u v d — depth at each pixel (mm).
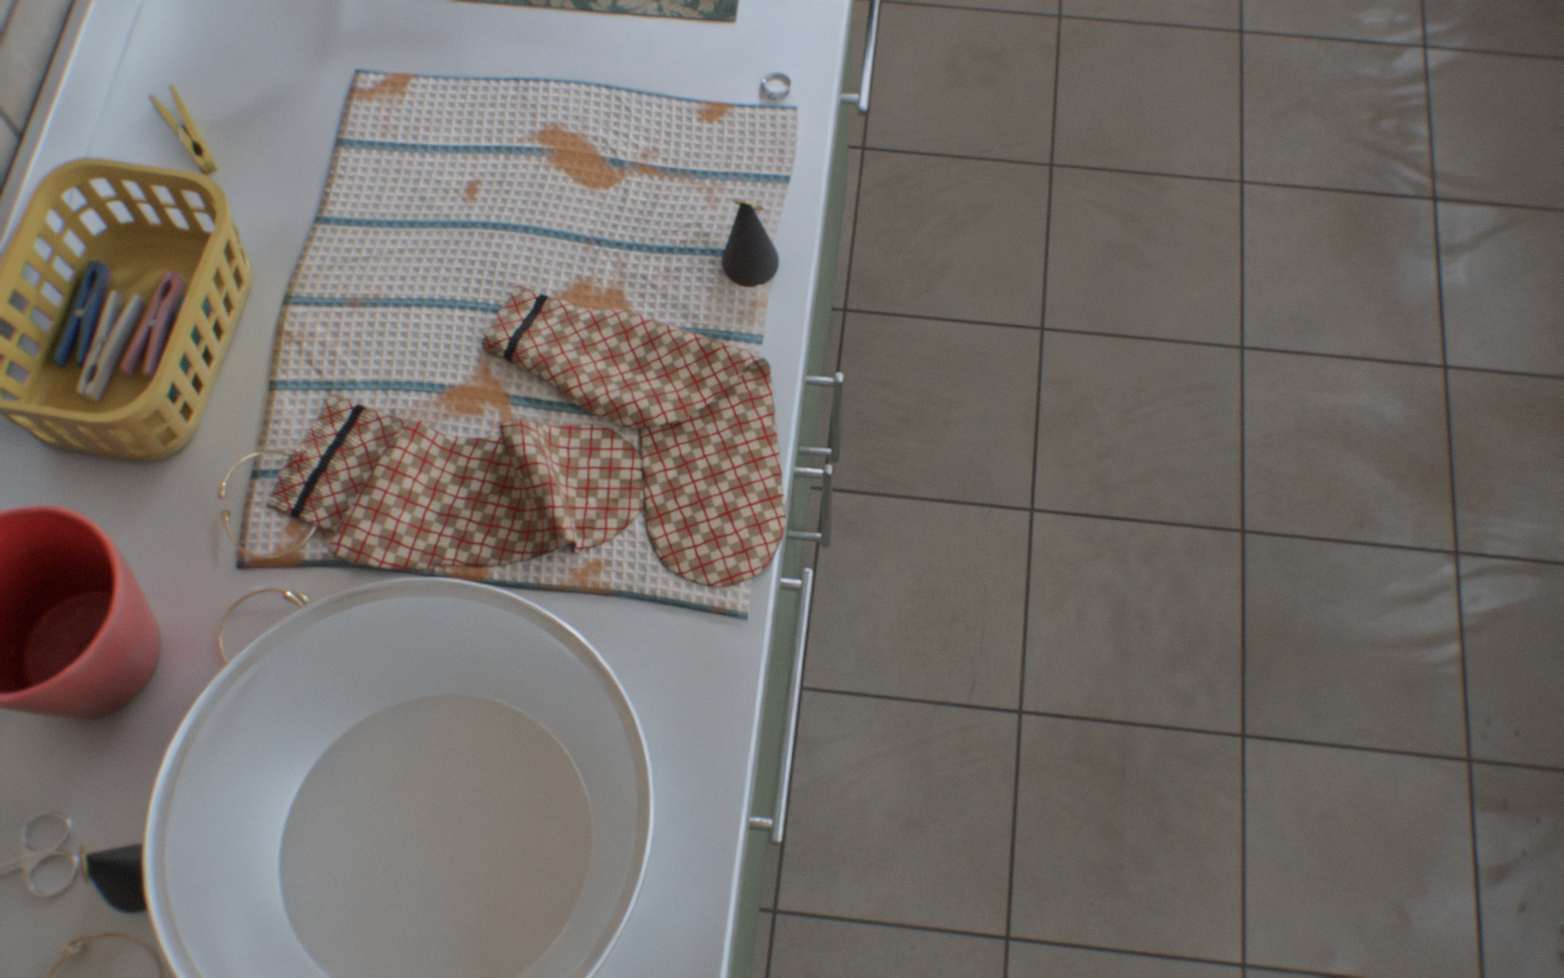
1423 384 1908
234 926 784
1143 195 2024
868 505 1851
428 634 836
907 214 2017
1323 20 2136
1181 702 1749
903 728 1741
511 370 957
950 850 1686
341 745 861
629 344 957
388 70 1053
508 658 838
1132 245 1993
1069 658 1771
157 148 1029
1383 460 1867
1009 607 1797
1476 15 2137
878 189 2033
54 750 866
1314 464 1866
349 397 950
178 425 915
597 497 919
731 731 865
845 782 1717
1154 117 2074
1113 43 2125
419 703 870
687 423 937
